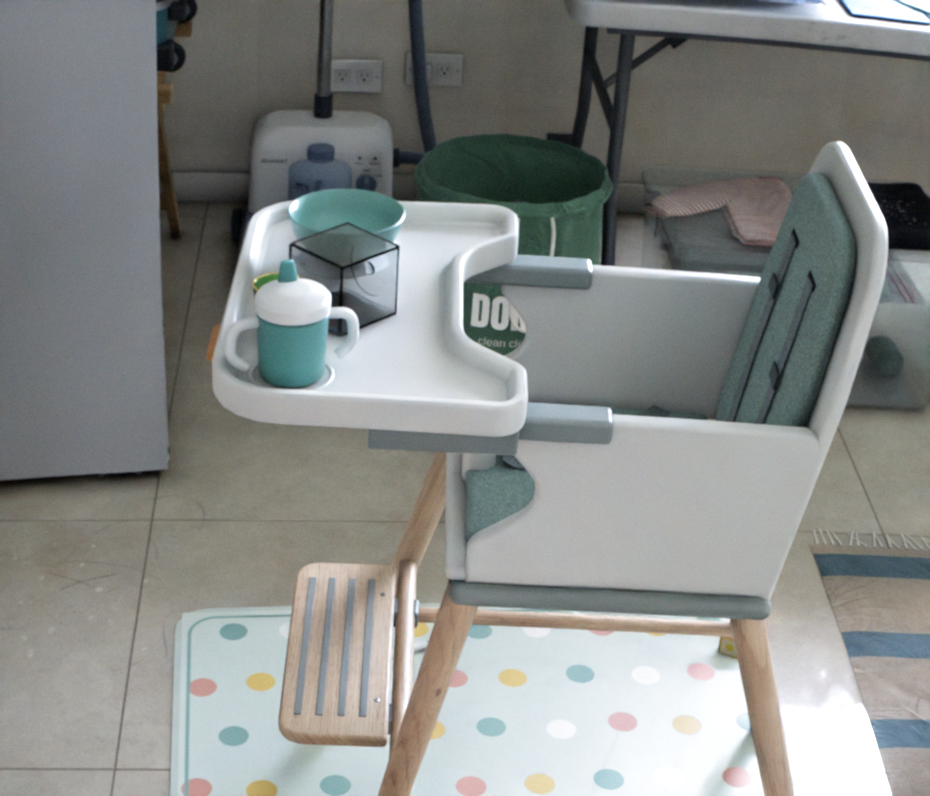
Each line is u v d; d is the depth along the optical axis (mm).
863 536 2899
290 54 3513
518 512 1732
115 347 2679
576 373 1988
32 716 2390
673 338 1961
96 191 2497
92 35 2332
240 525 2773
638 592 1783
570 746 2431
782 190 3154
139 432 2791
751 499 1713
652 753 2434
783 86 3651
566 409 1656
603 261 3041
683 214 3050
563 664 2566
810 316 1680
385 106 3615
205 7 3421
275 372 1595
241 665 2505
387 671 2006
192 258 3493
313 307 1556
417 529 2152
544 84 3612
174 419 3004
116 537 2724
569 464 1681
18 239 2520
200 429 2984
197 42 3472
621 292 1920
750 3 2732
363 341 1687
